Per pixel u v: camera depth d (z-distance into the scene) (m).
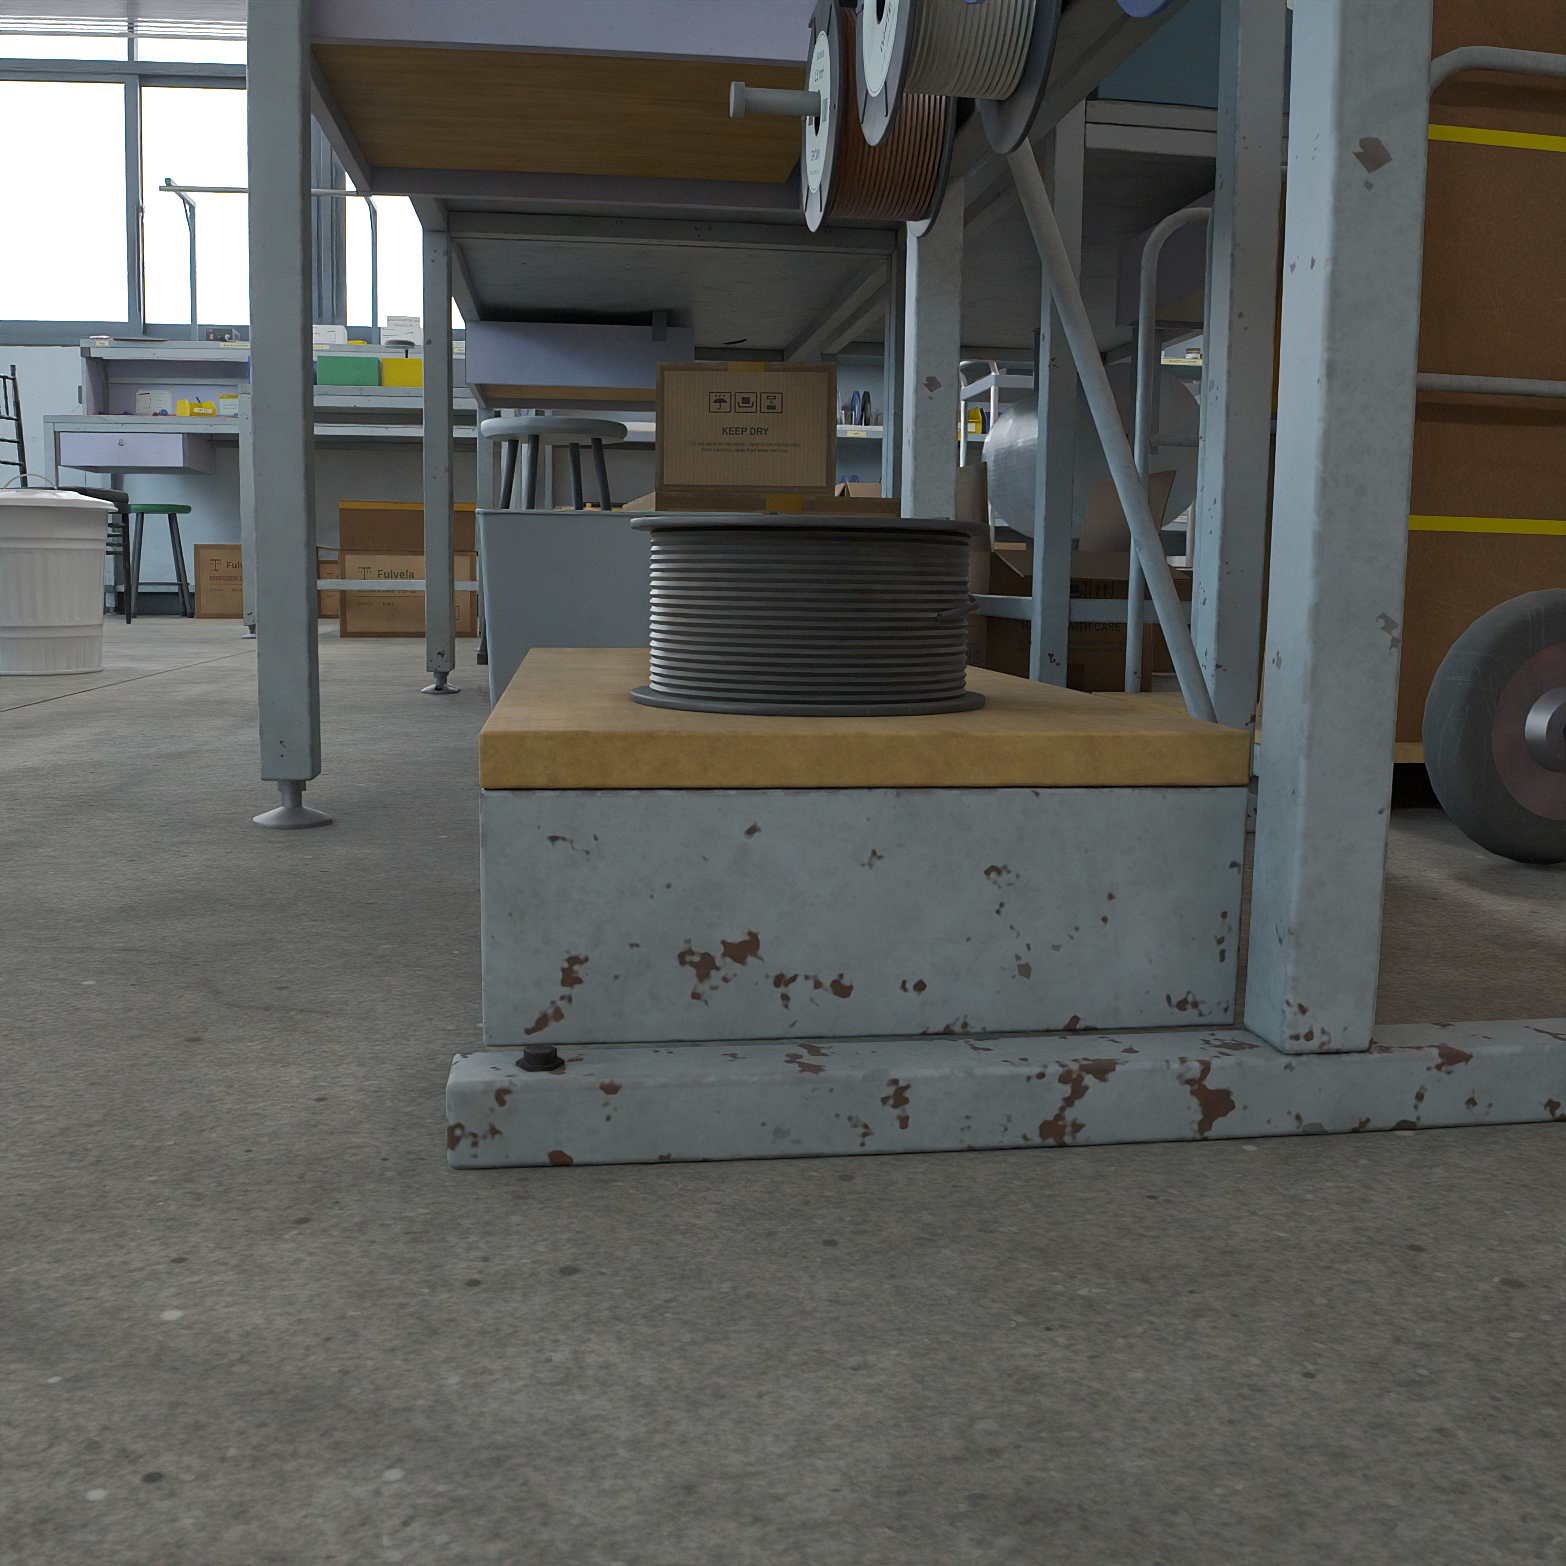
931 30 0.742
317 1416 0.343
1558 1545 0.298
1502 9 1.209
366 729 1.859
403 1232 0.442
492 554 1.618
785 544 0.571
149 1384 0.354
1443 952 0.800
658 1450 0.333
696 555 0.588
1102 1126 0.517
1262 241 1.183
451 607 2.424
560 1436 0.337
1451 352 1.244
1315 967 0.520
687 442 2.012
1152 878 0.545
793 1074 0.501
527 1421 0.343
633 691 0.631
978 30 0.744
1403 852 1.104
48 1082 0.563
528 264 2.736
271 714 1.129
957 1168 0.498
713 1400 0.354
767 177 1.591
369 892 0.914
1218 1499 0.316
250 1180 0.477
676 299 3.075
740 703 0.579
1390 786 0.515
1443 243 1.230
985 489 2.504
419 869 0.987
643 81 1.280
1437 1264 0.428
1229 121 1.180
